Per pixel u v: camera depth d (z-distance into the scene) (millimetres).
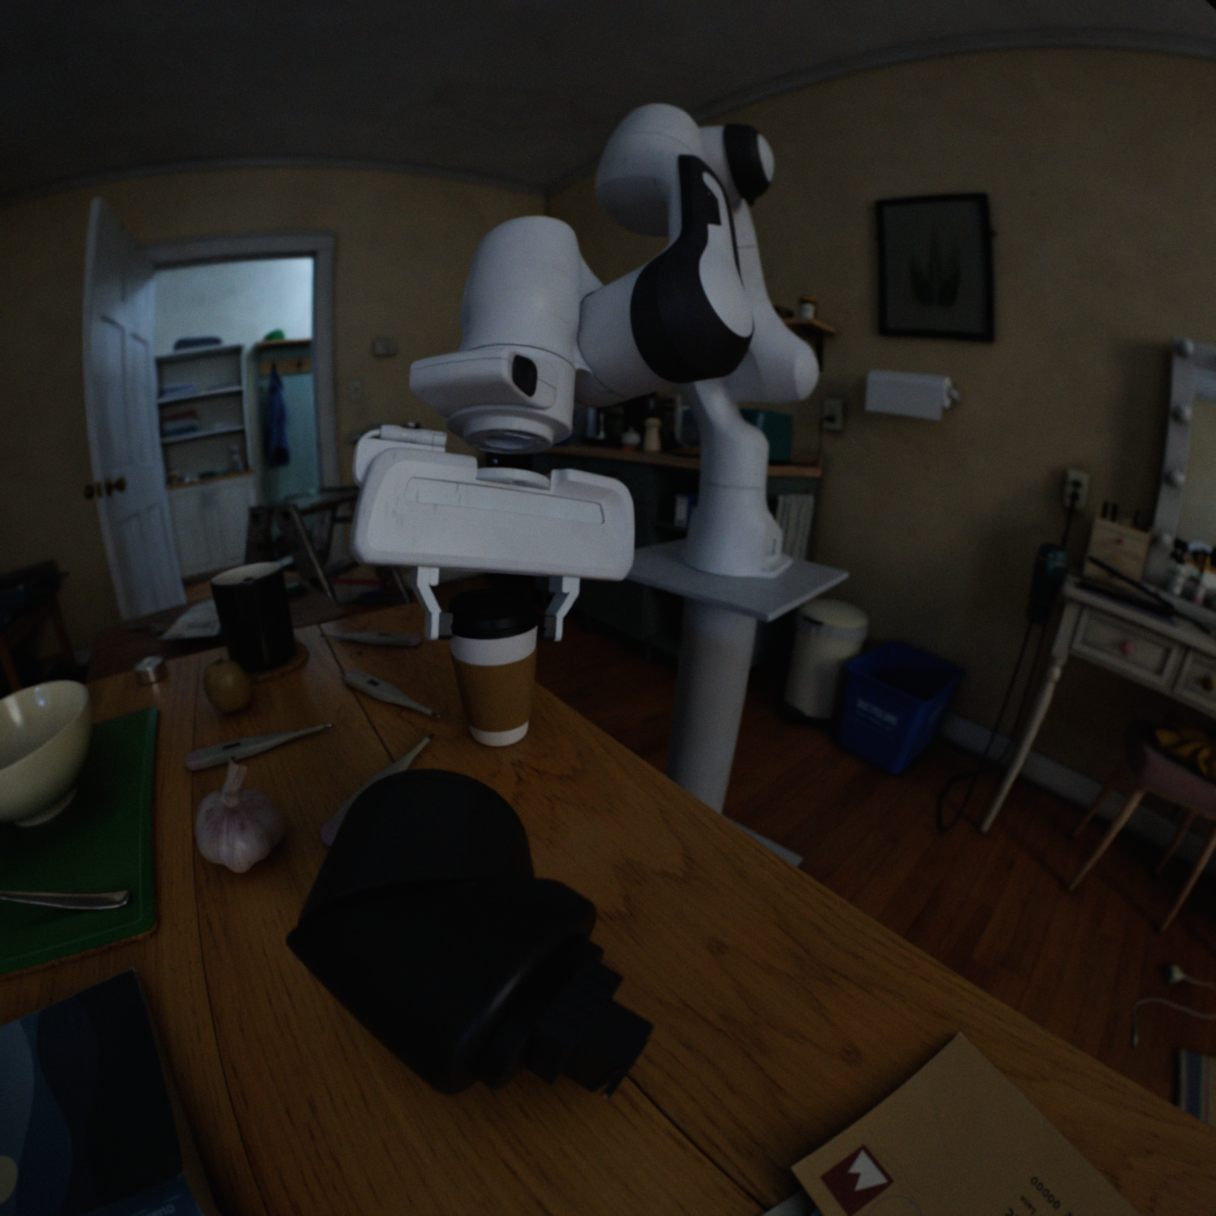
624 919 241
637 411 2325
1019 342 1050
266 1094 135
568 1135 139
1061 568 935
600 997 123
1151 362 717
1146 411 785
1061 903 865
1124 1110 79
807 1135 129
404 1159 123
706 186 310
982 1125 106
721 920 237
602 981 127
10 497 1501
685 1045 175
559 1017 118
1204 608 695
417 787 198
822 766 1514
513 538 335
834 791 1399
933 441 1414
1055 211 752
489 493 326
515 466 2620
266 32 720
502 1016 124
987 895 956
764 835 1254
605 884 263
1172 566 797
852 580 1827
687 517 1804
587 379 372
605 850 287
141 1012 143
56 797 234
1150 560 850
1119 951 671
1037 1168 78
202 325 2908
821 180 1335
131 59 538
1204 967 493
